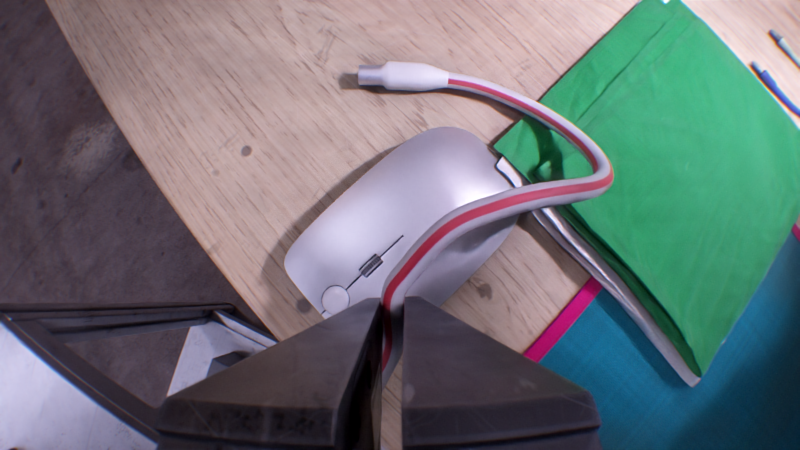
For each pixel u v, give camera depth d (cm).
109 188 99.5
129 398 31.0
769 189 17.1
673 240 16.7
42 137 103.0
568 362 16.7
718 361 16.5
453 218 11.2
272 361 6.5
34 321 32.8
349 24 20.0
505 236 16.3
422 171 16.2
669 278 16.3
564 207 17.0
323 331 8.7
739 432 15.8
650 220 16.9
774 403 15.9
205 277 95.2
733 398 16.1
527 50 19.7
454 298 17.6
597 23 20.0
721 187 17.2
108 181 99.9
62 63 107.8
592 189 11.9
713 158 17.4
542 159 17.9
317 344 7.6
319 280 16.0
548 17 20.1
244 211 18.3
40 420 26.5
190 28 20.2
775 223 16.8
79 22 20.7
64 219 98.1
